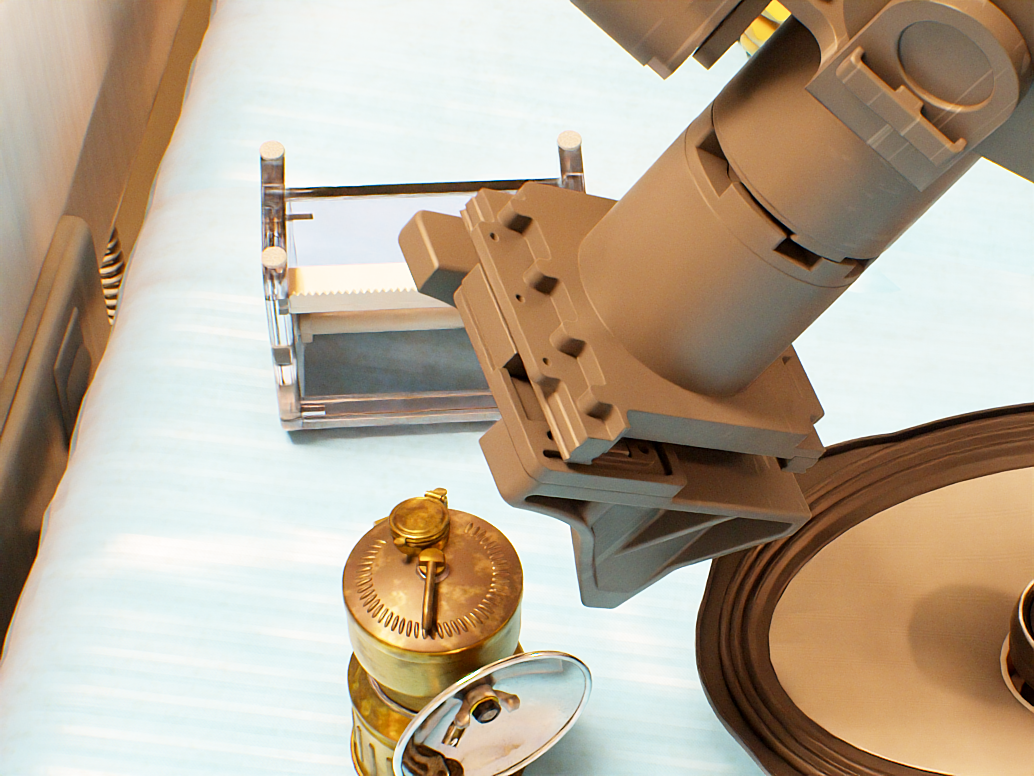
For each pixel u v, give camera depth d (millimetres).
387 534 848
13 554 1029
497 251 724
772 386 754
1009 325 1032
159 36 1193
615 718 925
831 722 842
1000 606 896
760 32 1081
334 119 1076
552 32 1105
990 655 889
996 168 1073
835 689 853
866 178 682
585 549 769
